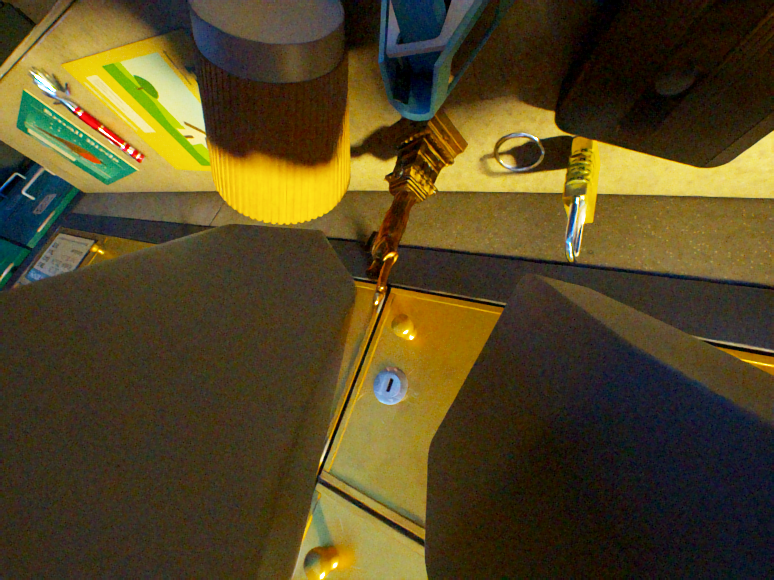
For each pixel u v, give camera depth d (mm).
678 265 179
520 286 58
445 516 65
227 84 144
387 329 240
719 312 160
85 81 314
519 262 219
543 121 186
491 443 54
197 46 143
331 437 219
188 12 204
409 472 189
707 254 175
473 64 171
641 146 146
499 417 54
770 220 169
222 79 144
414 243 265
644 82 122
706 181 179
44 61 311
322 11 150
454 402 77
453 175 255
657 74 118
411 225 276
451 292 230
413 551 169
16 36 1230
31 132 502
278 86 144
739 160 161
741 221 175
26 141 557
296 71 142
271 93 146
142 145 405
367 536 182
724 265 169
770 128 118
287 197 201
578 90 135
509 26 149
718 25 99
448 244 251
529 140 201
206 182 437
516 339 55
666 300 173
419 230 270
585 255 204
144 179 513
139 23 226
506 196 250
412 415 204
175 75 261
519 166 222
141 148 414
